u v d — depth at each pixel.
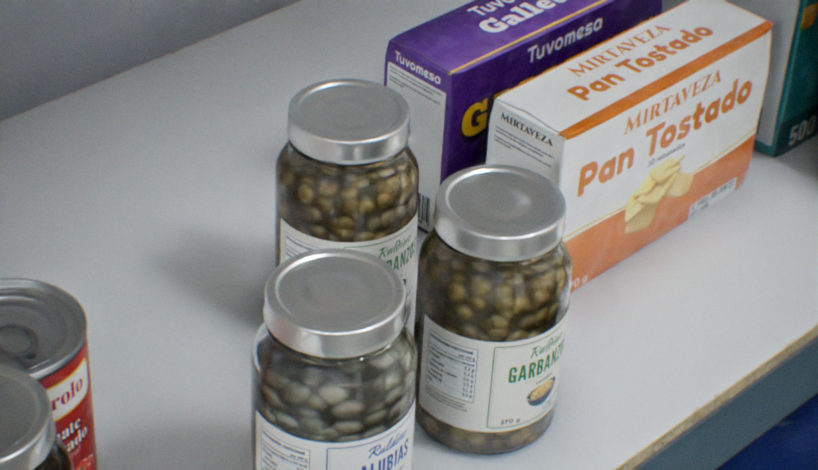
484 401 0.884
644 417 0.942
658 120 1.008
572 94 0.983
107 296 1.004
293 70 1.220
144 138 1.140
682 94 1.015
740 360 0.985
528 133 0.964
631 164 1.009
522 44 1.028
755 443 1.313
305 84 1.205
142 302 1.002
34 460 0.708
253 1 1.322
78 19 1.207
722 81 1.043
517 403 0.889
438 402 0.897
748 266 1.058
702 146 1.061
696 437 0.960
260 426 0.815
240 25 1.268
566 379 0.965
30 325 0.813
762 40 1.058
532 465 0.907
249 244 1.052
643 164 1.019
